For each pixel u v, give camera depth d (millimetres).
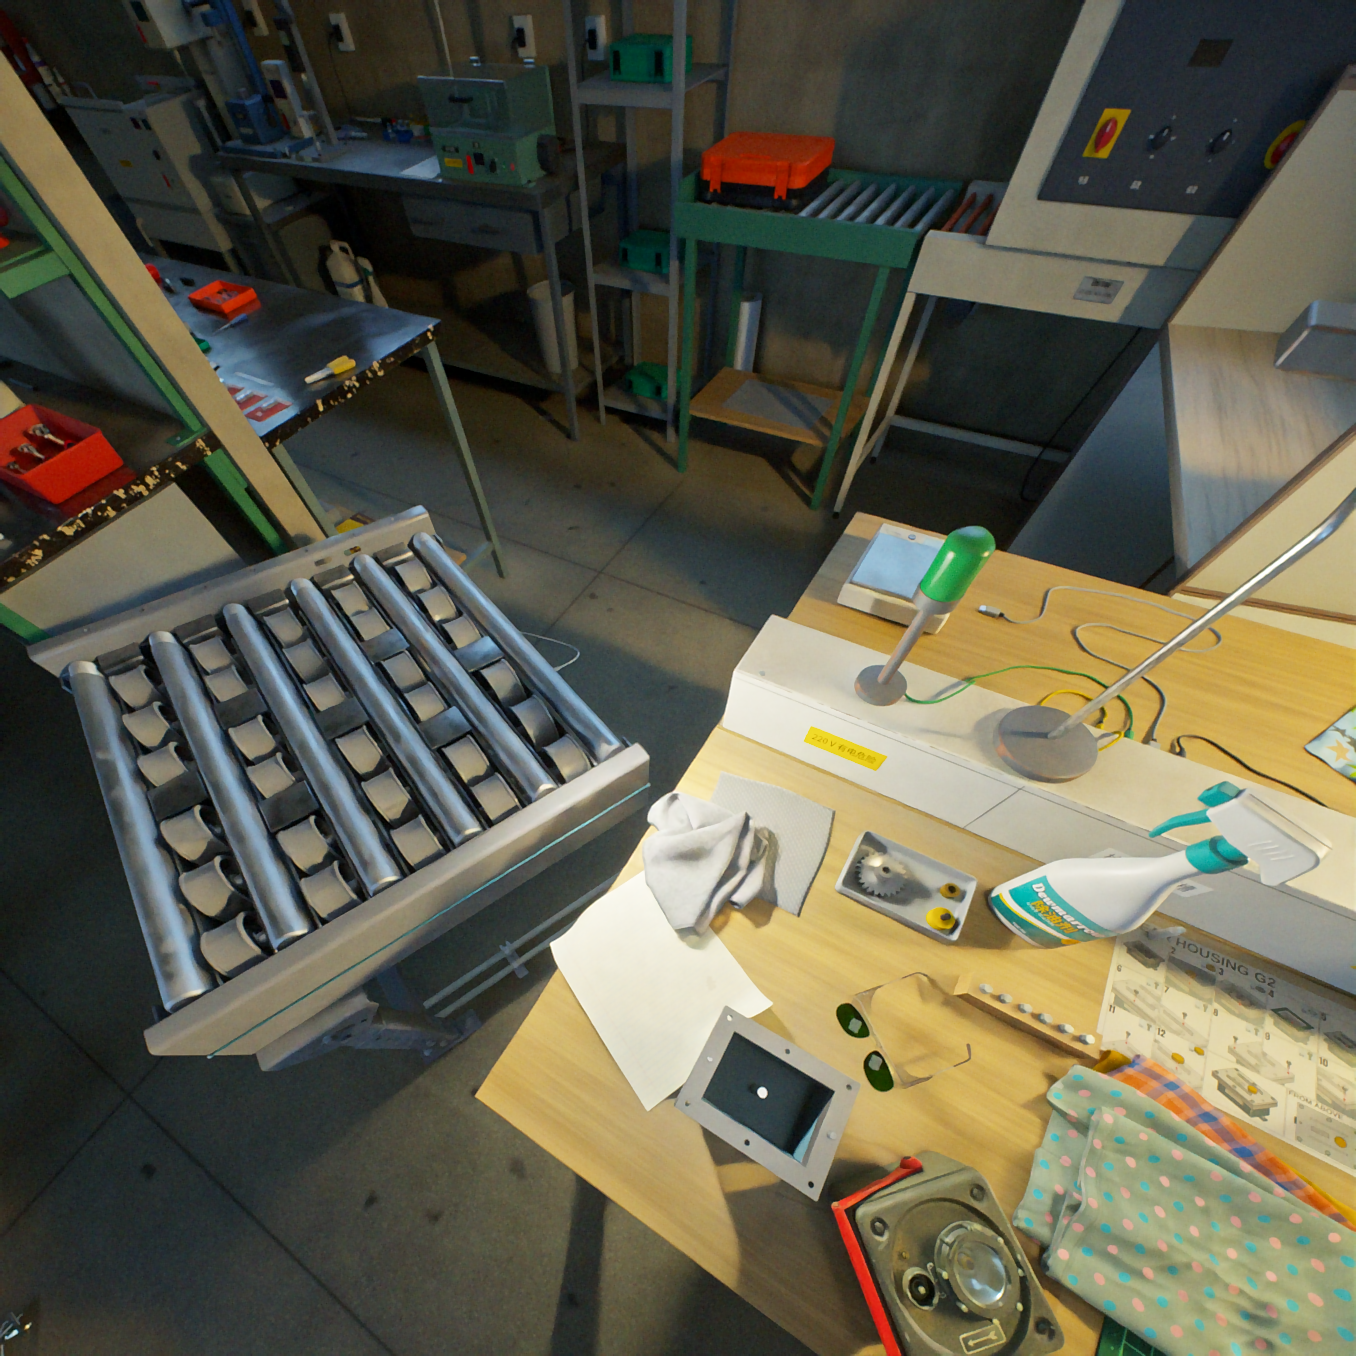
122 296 884
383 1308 1089
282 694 827
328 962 658
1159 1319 409
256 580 943
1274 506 751
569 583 2069
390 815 760
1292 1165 468
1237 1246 426
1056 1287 440
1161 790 509
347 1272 1119
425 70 2108
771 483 2287
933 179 1580
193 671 883
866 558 791
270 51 2331
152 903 654
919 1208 411
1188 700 697
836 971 566
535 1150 1201
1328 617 847
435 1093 1267
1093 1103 485
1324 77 966
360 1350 1061
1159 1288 417
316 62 2276
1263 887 476
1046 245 1293
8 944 1508
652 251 1973
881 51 1535
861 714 570
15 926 1533
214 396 1047
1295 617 865
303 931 650
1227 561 831
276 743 810
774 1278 453
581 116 1982
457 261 2664
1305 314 311
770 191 1550
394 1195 1177
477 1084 1271
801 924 591
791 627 634
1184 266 1216
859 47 1548
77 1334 1098
